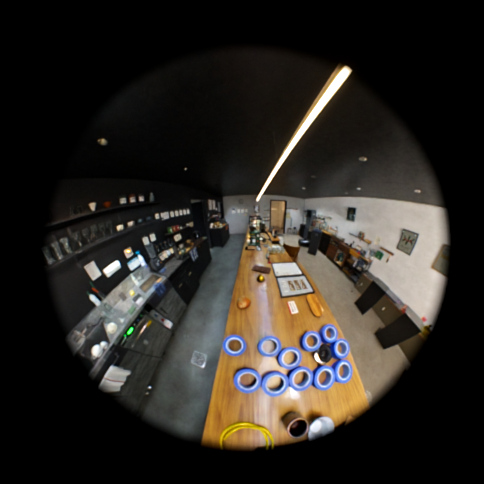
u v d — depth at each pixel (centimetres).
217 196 389.7
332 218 235.9
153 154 28.7
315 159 60.7
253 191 359.4
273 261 111.0
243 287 69.0
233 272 223.8
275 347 24.7
